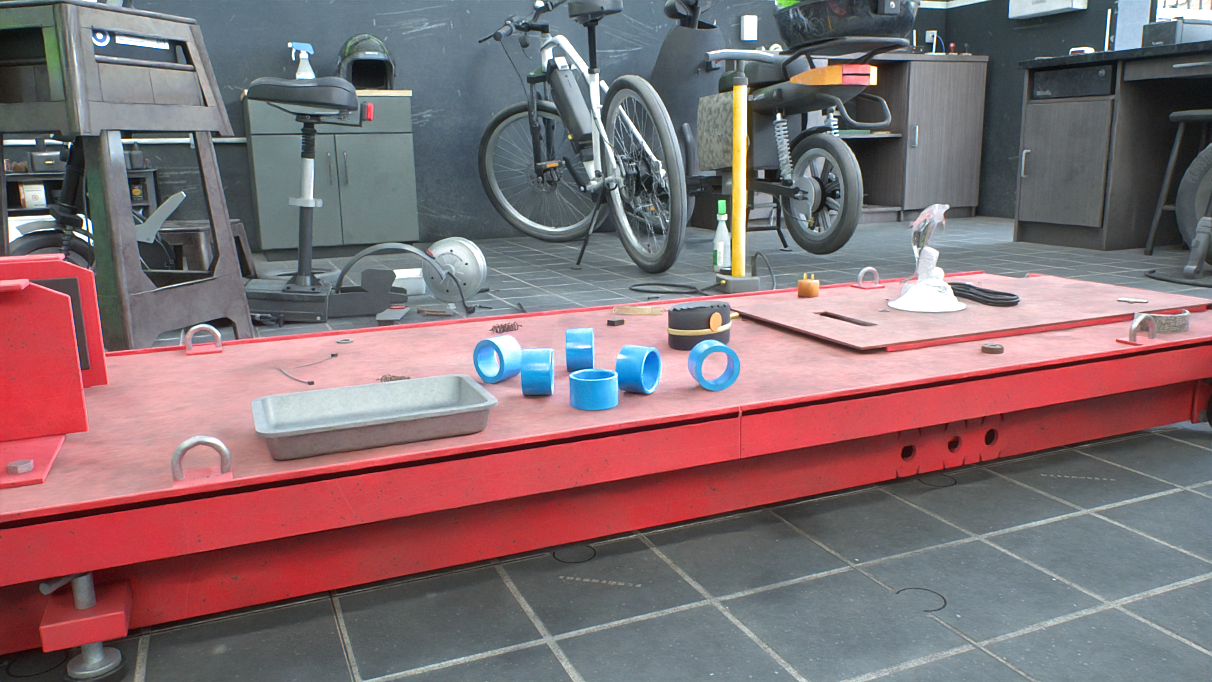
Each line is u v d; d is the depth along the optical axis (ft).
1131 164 11.298
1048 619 2.750
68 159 7.304
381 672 2.542
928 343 3.857
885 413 3.244
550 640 2.696
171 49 5.893
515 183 14.471
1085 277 9.335
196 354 3.993
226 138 12.668
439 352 3.947
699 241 13.471
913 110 15.563
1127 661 2.523
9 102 5.400
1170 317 4.020
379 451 2.671
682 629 2.735
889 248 12.141
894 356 3.706
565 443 2.769
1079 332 4.085
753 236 14.027
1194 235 9.376
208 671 2.564
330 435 2.620
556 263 11.285
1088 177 11.417
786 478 3.522
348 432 2.638
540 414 3.006
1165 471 3.935
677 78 13.007
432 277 8.601
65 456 2.683
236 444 2.761
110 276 5.354
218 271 6.108
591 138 11.347
